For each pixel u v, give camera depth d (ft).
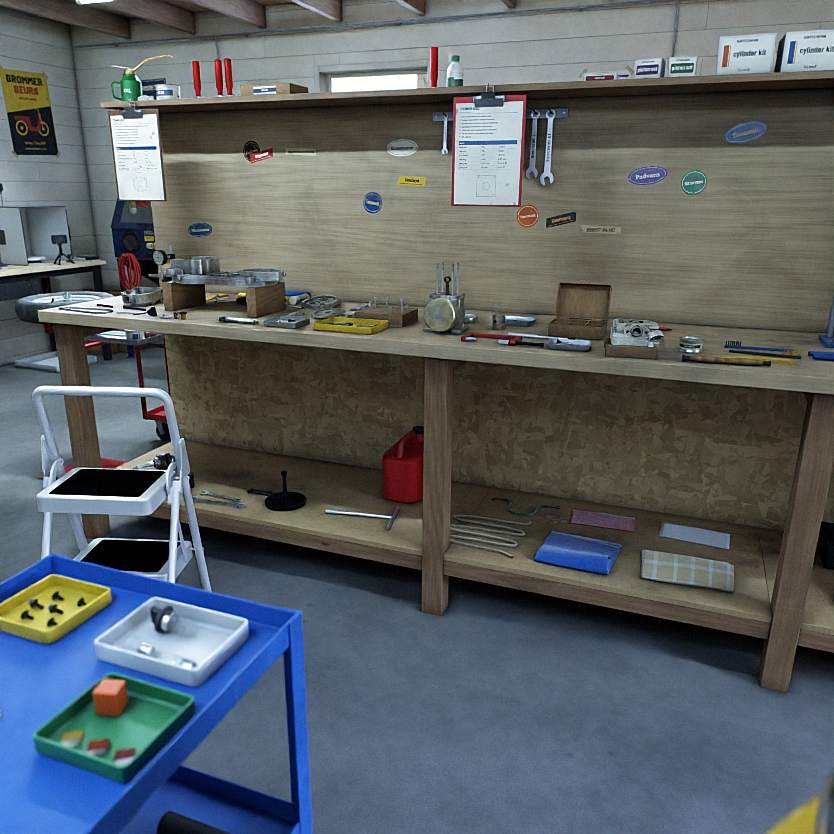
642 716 6.186
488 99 7.093
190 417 10.585
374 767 5.618
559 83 6.897
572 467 8.673
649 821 5.155
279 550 8.979
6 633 3.014
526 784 5.468
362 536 7.792
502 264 8.282
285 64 17.025
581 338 6.942
